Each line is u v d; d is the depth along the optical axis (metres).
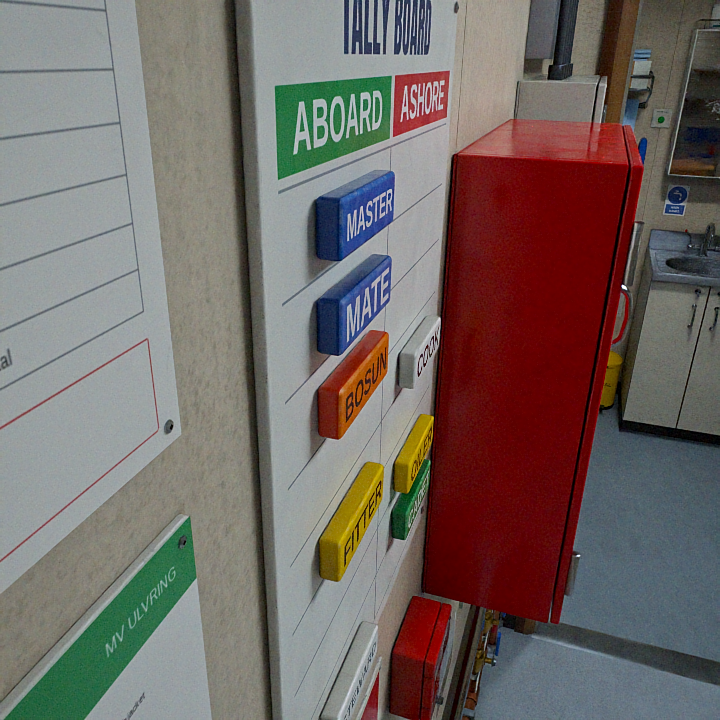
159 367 0.219
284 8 0.256
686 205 3.374
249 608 0.332
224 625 0.307
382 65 0.377
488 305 0.686
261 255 0.270
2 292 0.154
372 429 0.475
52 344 0.172
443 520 0.809
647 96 3.244
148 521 0.234
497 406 0.727
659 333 3.190
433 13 0.466
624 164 0.597
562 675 2.101
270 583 0.341
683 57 3.138
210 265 0.248
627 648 2.197
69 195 0.170
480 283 0.680
